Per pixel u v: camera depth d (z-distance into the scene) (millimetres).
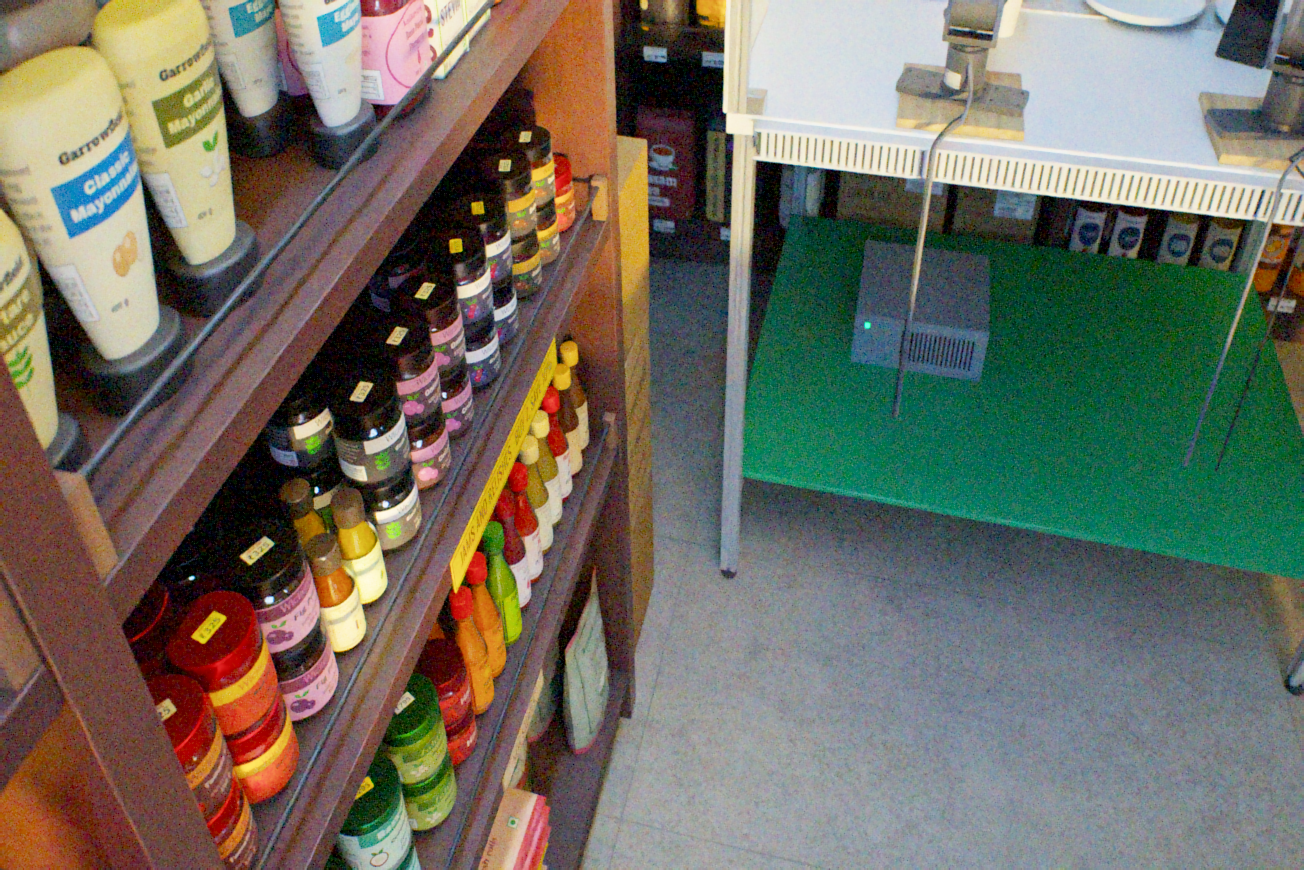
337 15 727
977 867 1719
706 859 1735
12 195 500
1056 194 1507
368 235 716
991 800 1804
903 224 2867
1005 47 1763
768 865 1726
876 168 1557
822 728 1910
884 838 1757
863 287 2286
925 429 2125
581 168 1329
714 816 1789
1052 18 1850
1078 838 1753
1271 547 1886
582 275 1258
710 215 2917
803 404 2186
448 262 1013
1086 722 1912
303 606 762
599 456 1544
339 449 879
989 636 2053
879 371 2261
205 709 655
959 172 1528
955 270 2329
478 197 1101
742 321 1813
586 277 1277
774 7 1904
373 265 726
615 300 1430
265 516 976
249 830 719
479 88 880
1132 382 2223
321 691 808
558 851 1614
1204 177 1448
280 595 744
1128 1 1869
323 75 741
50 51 582
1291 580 2144
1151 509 1957
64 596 467
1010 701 1946
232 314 652
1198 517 1941
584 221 1344
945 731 1902
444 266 1013
